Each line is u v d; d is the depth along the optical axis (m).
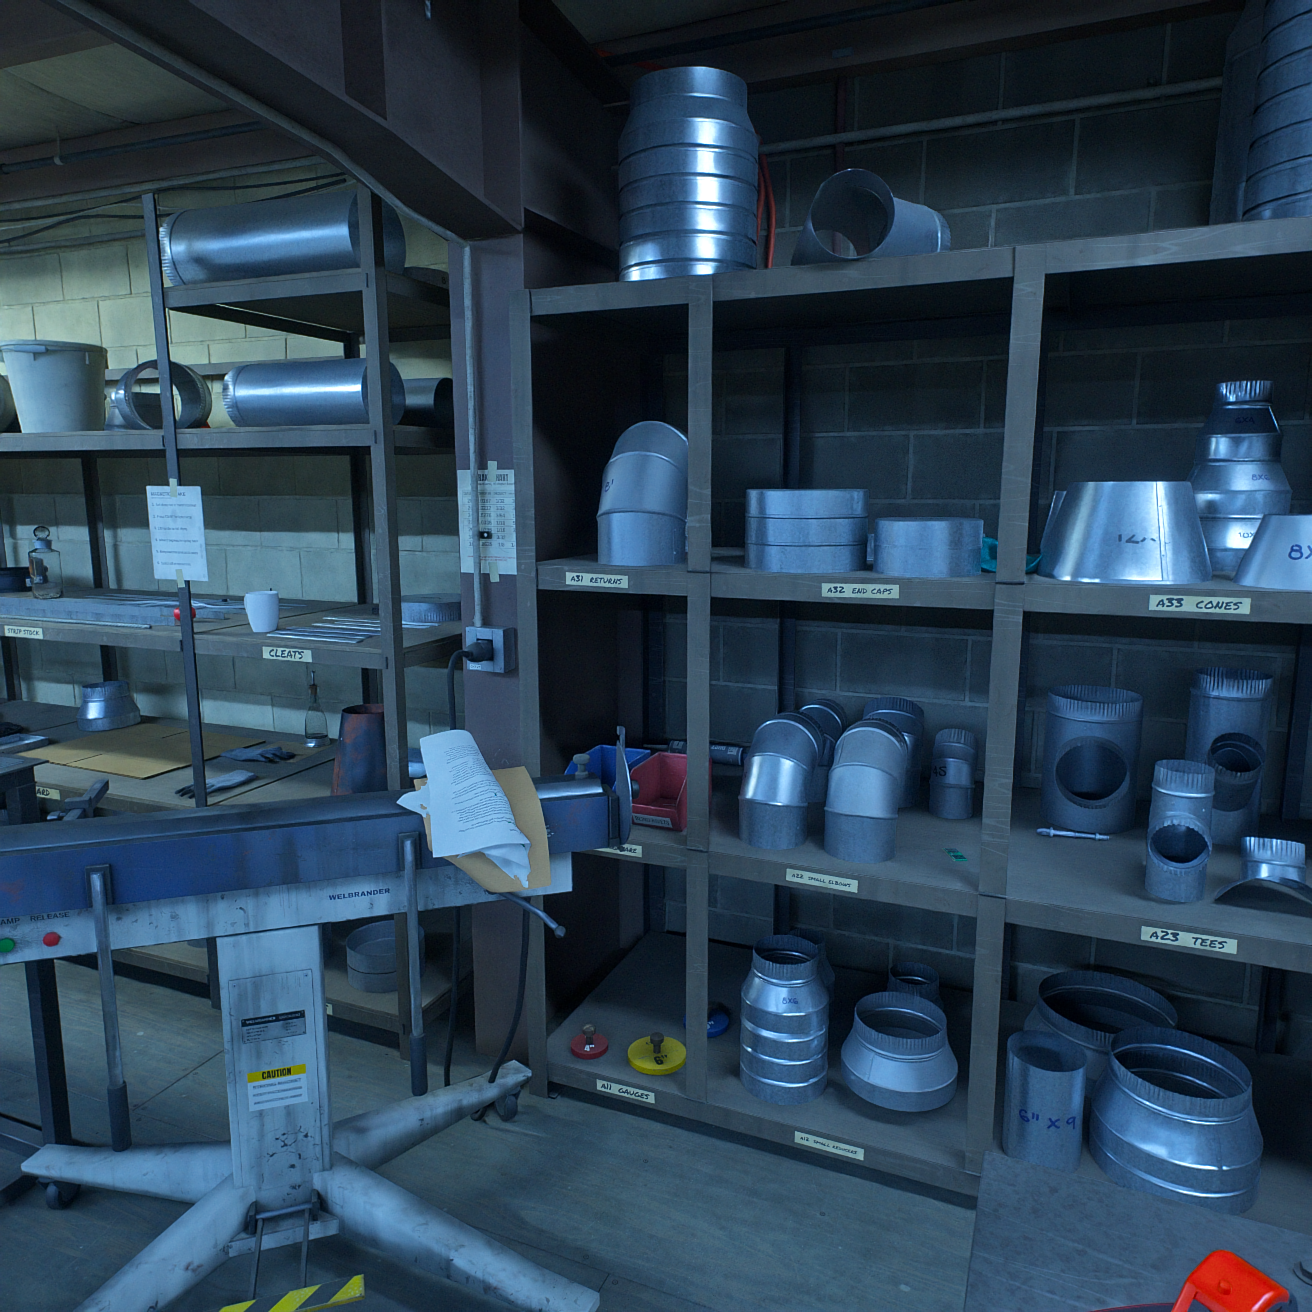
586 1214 2.046
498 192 2.206
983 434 2.537
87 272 3.673
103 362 3.012
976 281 2.031
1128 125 2.312
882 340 2.542
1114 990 2.525
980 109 2.427
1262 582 1.715
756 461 2.784
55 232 3.704
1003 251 1.737
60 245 3.667
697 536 2.039
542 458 2.532
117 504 3.804
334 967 2.833
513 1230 2.004
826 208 2.042
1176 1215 0.859
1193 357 2.332
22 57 2.626
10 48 2.585
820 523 1.998
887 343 2.596
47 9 2.515
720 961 2.898
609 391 2.865
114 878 1.657
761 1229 2.005
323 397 2.497
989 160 2.436
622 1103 2.404
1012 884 1.967
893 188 2.532
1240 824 2.169
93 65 2.915
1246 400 2.007
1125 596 1.746
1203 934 1.783
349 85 1.792
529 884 1.797
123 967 3.093
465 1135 2.291
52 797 2.988
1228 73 2.000
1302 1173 2.030
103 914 1.642
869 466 2.663
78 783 2.979
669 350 2.771
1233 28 2.209
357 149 1.853
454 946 2.304
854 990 2.734
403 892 1.832
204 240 2.531
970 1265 0.804
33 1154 2.216
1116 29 2.278
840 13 2.349
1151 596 1.729
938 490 2.602
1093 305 2.307
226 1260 1.798
